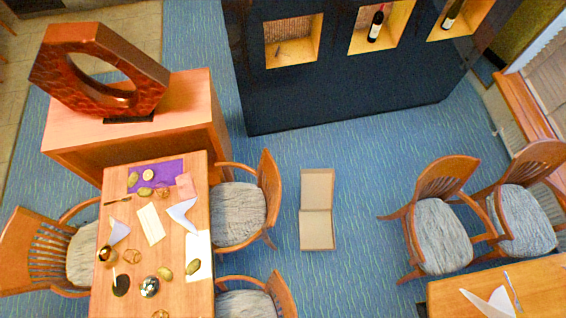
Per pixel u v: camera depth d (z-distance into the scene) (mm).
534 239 2044
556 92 2442
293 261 2484
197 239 1831
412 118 3015
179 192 1938
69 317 2347
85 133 1824
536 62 2572
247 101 2403
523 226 2080
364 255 2492
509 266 1735
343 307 2339
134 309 1682
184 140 2191
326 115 2814
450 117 3011
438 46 2265
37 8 3543
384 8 2148
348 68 2288
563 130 2440
